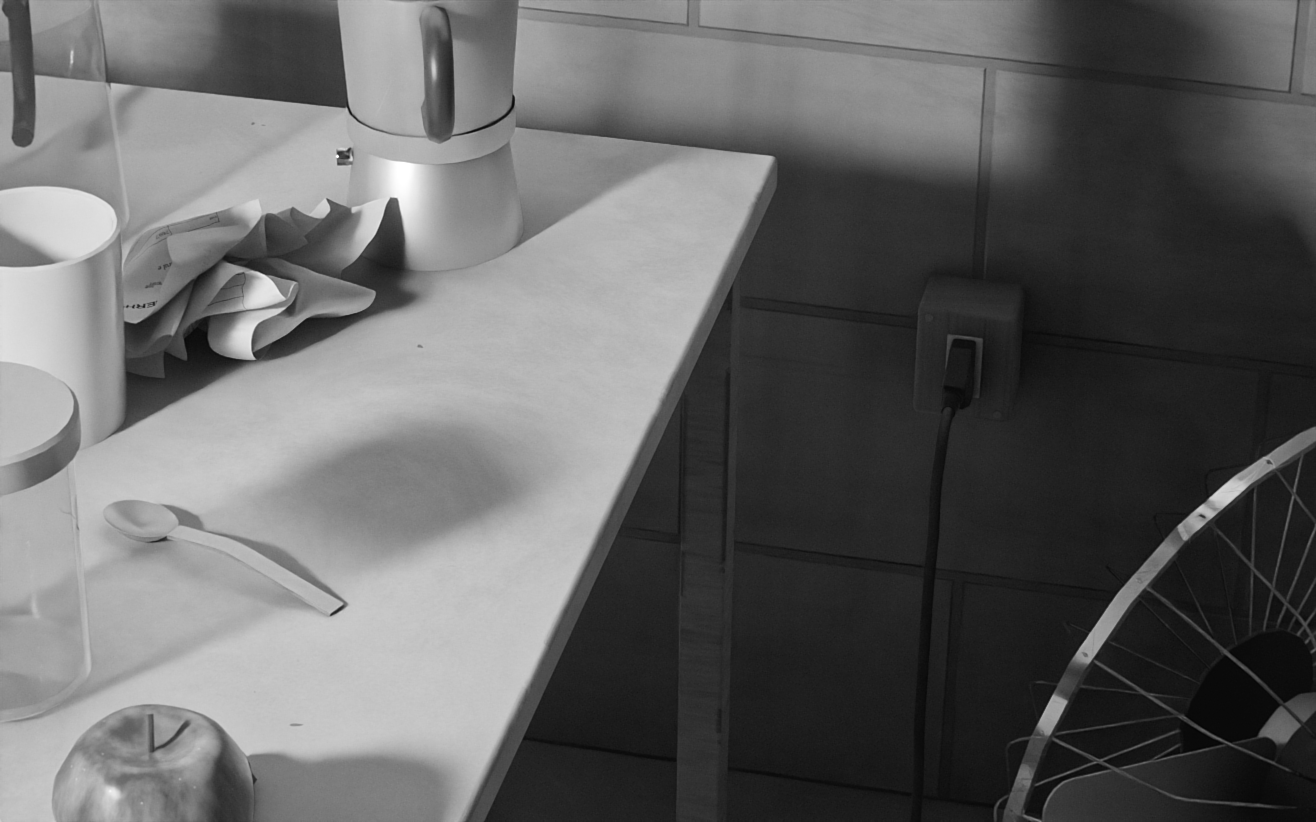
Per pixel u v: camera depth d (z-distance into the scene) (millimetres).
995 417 2362
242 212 1644
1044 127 2306
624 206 1772
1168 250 2329
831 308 2410
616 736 2633
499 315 1672
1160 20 2249
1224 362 2360
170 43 2428
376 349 1642
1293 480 2392
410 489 1534
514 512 1518
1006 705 2538
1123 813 2077
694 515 1899
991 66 2293
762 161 1818
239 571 1475
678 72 2349
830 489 2482
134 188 1785
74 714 1383
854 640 2540
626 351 1643
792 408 2457
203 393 1604
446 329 1659
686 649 1943
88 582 1466
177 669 1411
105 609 1448
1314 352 2340
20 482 1321
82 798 1247
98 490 1530
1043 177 2324
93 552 1486
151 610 1448
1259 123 2268
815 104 2337
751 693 2584
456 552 1490
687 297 1689
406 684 1405
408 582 1469
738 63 2335
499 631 1438
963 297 2347
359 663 1417
